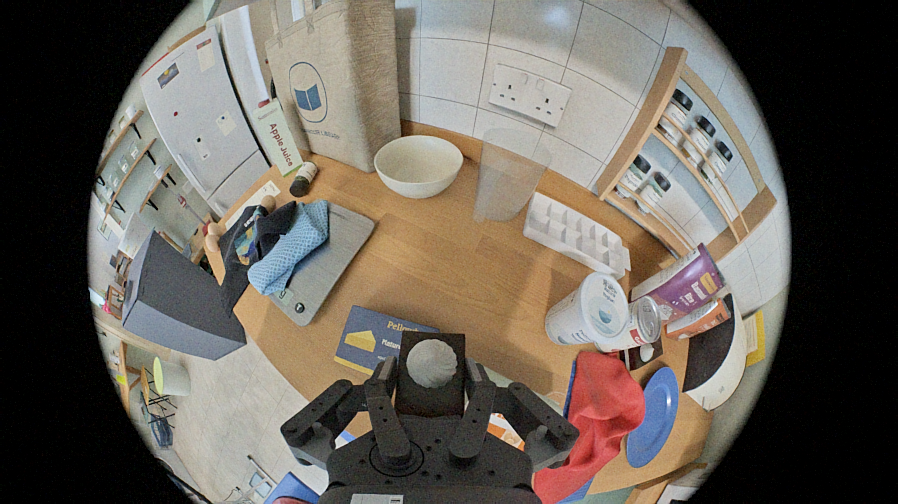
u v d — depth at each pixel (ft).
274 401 2.510
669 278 0.650
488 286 1.035
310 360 0.775
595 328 0.576
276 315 0.861
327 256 1.004
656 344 0.699
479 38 0.769
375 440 0.191
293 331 0.834
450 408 0.384
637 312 0.610
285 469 1.623
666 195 0.804
